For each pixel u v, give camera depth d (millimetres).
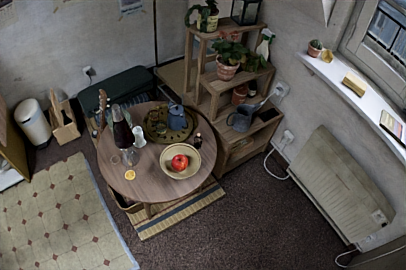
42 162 1538
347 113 1024
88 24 1466
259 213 1450
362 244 1154
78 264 1140
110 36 1657
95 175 1529
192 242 1315
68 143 1665
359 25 795
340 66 899
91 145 1673
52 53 1440
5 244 1090
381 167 919
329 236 1342
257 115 1381
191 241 1318
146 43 1912
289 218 1431
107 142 1170
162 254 1254
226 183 1572
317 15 889
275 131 1603
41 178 1456
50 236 1214
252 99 1472
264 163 1633
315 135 1134
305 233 1363
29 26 1167
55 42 1395
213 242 1322
